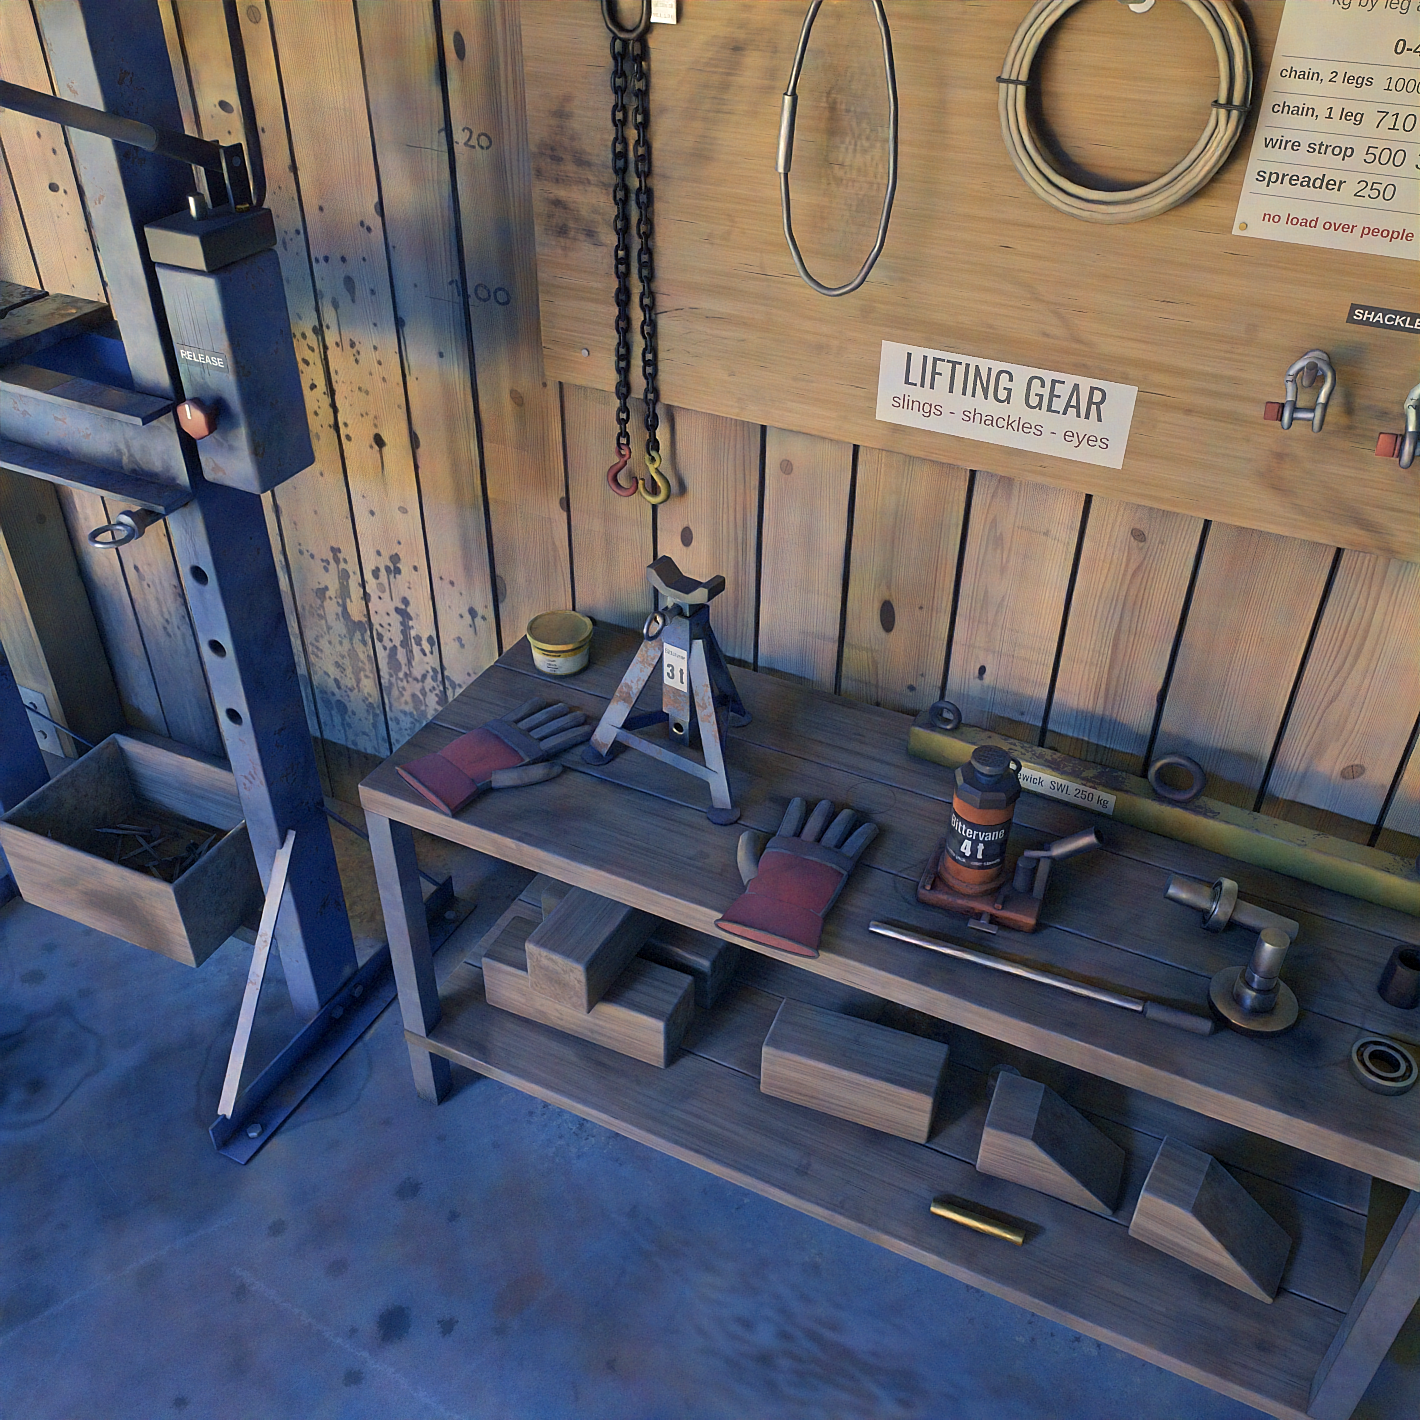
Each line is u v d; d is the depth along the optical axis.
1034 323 1.512
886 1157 1.817
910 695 1.893
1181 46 1.305
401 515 2.151
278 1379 1.727
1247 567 1.577
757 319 1.662
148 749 2.275
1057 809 1.688
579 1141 2.019
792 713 1.845
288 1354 1.753
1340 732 1.635
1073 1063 1.411
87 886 2.102
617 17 1.538
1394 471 1.426
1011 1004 1.431
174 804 2.334
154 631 2.619
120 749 2.310
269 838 1.945
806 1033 1.859
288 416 1.568
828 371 1.657
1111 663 1.725
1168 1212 1.665
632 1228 1.904
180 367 1.509
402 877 1.794
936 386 1.604
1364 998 1.443
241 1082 2.100
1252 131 1.317
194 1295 1.817
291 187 1.903
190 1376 1.729
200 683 2.643
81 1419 1.684
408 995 1.933
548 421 1.921
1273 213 1.346
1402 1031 1.407
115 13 1.340
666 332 1.729
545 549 2.054
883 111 1.463
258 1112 2.048
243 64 1.461
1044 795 1.699
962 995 1.440
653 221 1.654
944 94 1.426
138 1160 1.985
